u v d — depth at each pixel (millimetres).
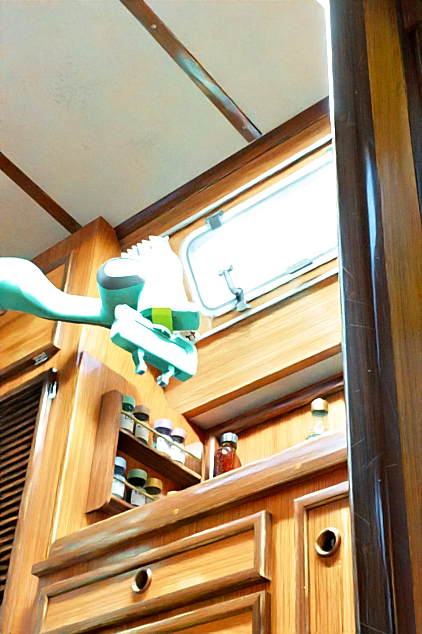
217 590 1471
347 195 1045
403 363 939
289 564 1425
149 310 1967
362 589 774
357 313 940
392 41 1325
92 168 2356
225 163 2277
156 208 2398
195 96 2171
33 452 2061
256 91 2140
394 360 928
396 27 1366
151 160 2315
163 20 2047
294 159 2159
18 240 2562
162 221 2393
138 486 2121
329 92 2118
